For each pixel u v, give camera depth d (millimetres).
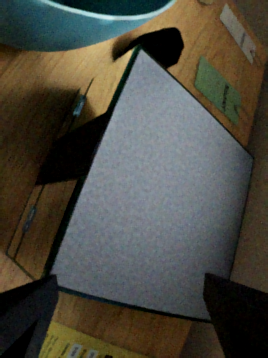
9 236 201
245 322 64
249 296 69
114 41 273
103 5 217
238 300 69
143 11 183
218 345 298
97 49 259
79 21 120
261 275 311
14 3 103
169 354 299
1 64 200
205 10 384
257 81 470
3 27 126
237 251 355
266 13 640
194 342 323
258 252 331
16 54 208
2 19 117
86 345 233
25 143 212
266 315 57
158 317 291
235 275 337
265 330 55
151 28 308
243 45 448
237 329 68
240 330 66
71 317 228
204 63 367
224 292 78
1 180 199
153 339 285
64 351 220
